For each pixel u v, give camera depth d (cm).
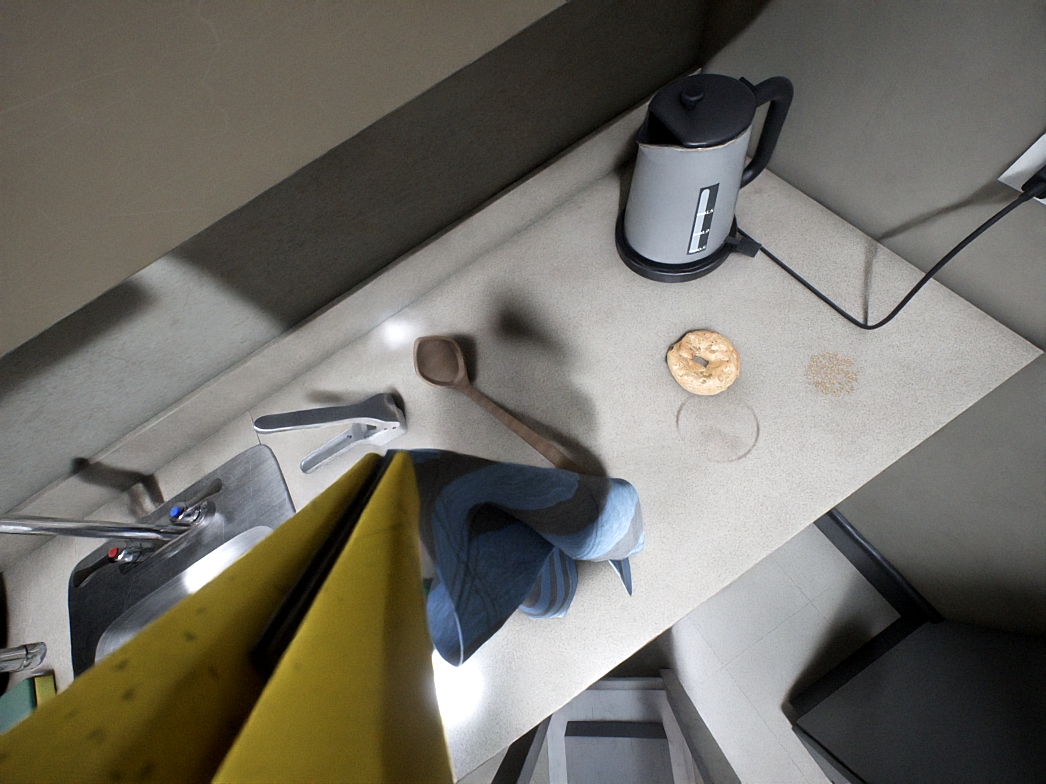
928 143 49.7
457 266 73.1
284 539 6.9
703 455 54.5
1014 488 65.8
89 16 12.7
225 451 69.9
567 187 73.1
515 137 61.7
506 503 14.9
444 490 12.2
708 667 117.7
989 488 69.6
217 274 53.3
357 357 71.7
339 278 63.6
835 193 62.8
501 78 54.0
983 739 67.8
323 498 8.0
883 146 53.8
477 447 61.2
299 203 52.1
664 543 51.6
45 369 50.7
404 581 6.1
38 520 49.2
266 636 5.4
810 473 51.3
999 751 64.4
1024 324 52.0
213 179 17.5
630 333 63.2
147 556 62.6
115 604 62.9
